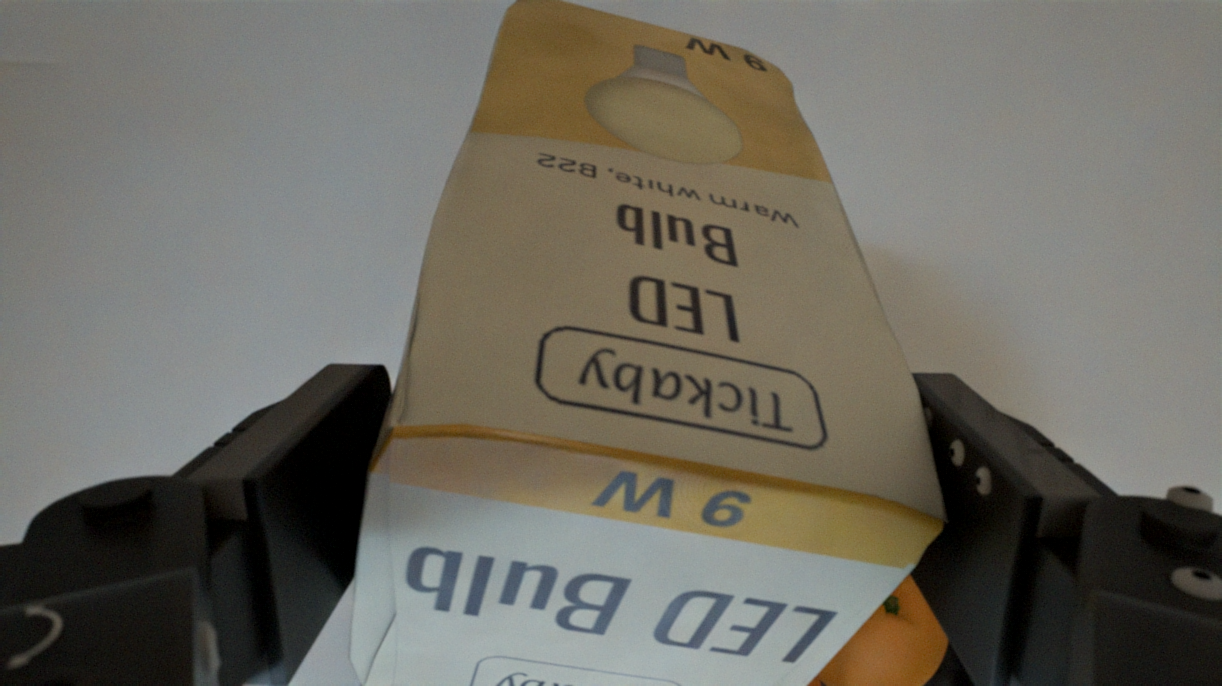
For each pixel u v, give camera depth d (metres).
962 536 0.079
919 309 0.352
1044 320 0.343
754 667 0.098
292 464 0.076
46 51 0.483
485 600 0.089
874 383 0.089
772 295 0.097
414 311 0.081
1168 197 0.358
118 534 0.058
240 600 0.069
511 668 0.100
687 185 0.112
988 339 0.343
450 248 0.088
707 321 0.089
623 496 0.076
